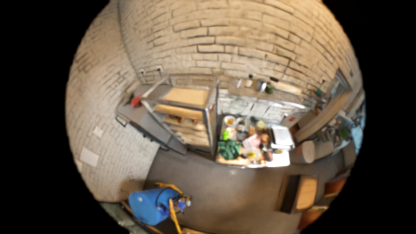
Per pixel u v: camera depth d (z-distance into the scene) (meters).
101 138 0.343
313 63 0.335
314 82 0.445
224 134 0.797
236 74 0.691
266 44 0.428
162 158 1.429
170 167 1.318
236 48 0.514
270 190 0.913
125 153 0.717
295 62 0.429
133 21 0.271
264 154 0.771
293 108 0.784
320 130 0.861
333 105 0.526
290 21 0.209
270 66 0.541
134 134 0.959
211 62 0.648
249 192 0.979
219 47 0.533
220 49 0.543
